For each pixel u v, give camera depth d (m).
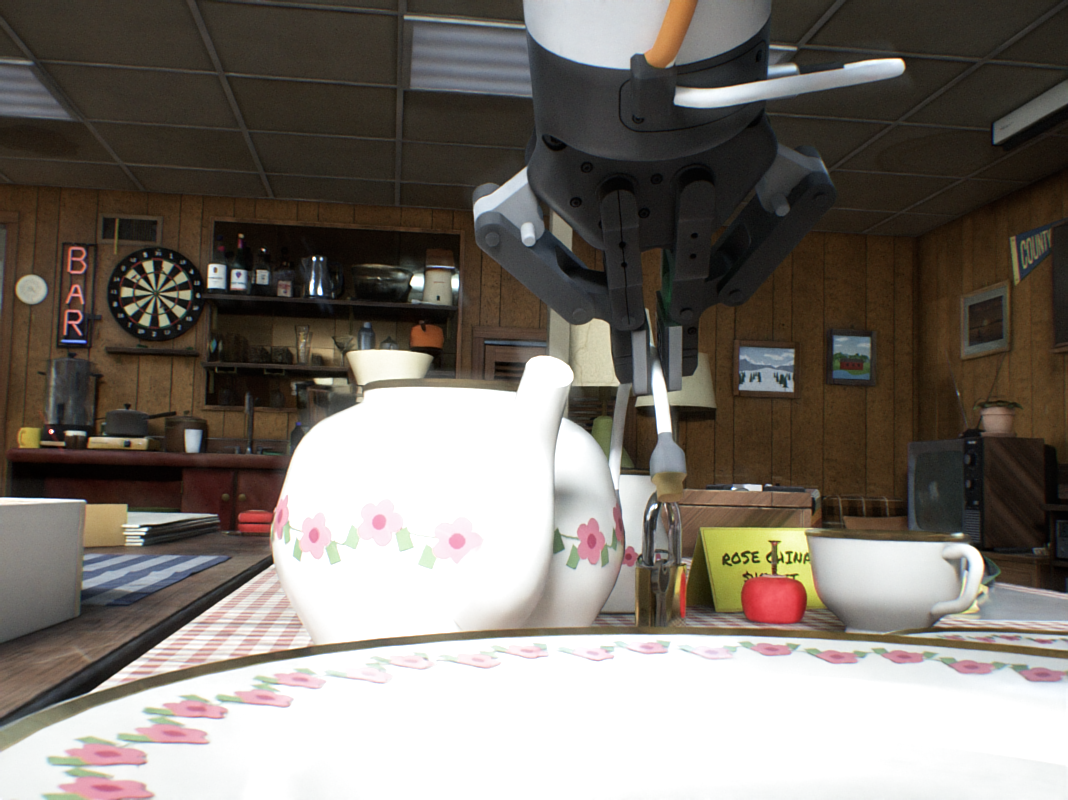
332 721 0.198
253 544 1.347
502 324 5.528
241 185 5.203
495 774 0.209
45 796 0.138
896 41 3.360
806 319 5.743
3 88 3.945
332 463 0.404
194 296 5.299
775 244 0.390
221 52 3.586
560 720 0.235
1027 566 3.902
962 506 4.380
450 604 0.381
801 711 0.249
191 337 5.322
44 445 4.931
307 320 5.396
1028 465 4.253
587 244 5.619
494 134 4.350
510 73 3.674
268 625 0.600
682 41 0.298
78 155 4.782
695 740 0.239
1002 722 0.237
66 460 4.684
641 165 0.364
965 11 3.141
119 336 5.278
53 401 4.947
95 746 0.163
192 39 3.487
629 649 0.276
